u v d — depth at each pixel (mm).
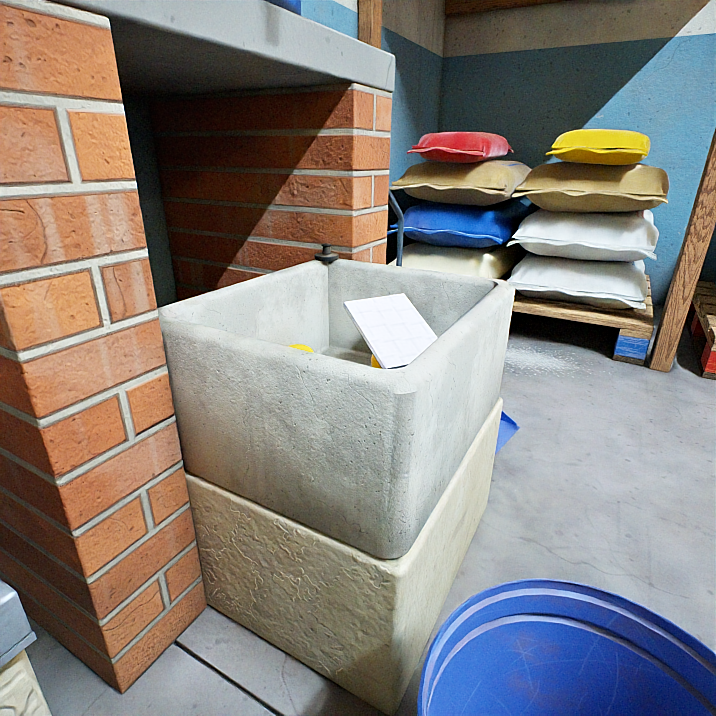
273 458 488
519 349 1596
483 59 2117
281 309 739
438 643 385
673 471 981
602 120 1975
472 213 1689
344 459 436
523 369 1446
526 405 1236
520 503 885
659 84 1844
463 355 494
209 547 614
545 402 1252
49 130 368
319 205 835
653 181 1367
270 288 704
